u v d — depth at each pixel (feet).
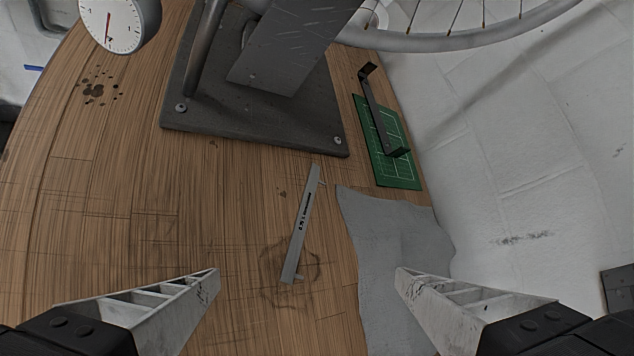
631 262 0.540
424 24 1.586
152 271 0.526
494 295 0.210
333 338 0.739
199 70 0.647
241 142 0.837
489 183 1.194
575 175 0.799
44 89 0.460
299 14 0.639
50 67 0.483
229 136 0.799
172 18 0.846
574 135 0.803
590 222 0.720
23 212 0.359
